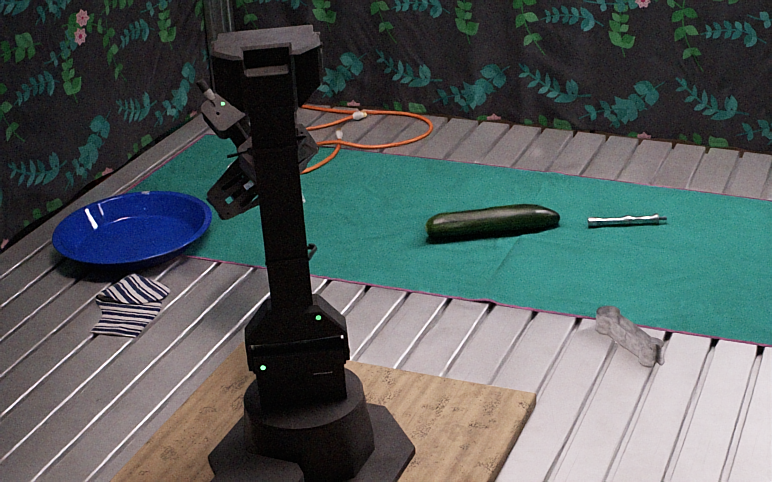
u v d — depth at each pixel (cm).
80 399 138.9
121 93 197.5
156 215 181.8
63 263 169.2
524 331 154.1
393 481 121.8
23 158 176.8
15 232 177.5
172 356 147.2
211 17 216.9
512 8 203.7
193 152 204.1
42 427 135.0
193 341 150.3
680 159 199.0
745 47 194.5
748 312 155.2
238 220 180.4
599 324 150.7
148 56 204.2
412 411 133.7
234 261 168.8
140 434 132.9
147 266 166.7
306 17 215.5
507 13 204.8
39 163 180.1
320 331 117.1
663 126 205.8
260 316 116.0
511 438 129.5
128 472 123.9
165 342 150.1
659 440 131.6
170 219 180.8
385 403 135.1
